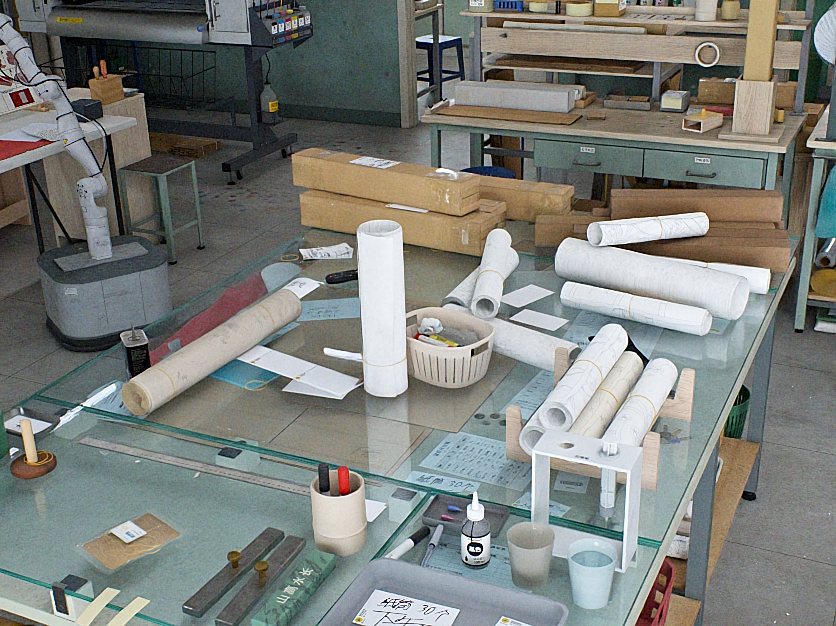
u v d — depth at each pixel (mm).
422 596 1608
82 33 6543
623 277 2584
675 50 4640
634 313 2463
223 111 8185
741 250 2730
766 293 2621
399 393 2201
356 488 1738
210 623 1662
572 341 2406
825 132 4117
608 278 2612
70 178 5283
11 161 4235
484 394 2306
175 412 2177
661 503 1817
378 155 6942
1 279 5123
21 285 5045
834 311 4337
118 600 1718
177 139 7201
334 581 1747
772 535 3102
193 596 1605
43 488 2026
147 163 5225
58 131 4317
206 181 6515
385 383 2176
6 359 4316
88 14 6543
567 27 4905
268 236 5575
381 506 1829
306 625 1651
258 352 2398
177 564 1800
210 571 1780
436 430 2183
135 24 6379
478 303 2381
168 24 6286
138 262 4421
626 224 2649
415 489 1893
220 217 5880
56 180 5328
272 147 6735
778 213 2872
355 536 1705
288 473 2050
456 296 2478
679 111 4587
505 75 5379
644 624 2464
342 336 2601
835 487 3318
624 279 2583
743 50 4521
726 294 2430
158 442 2170
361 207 3045
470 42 5085
